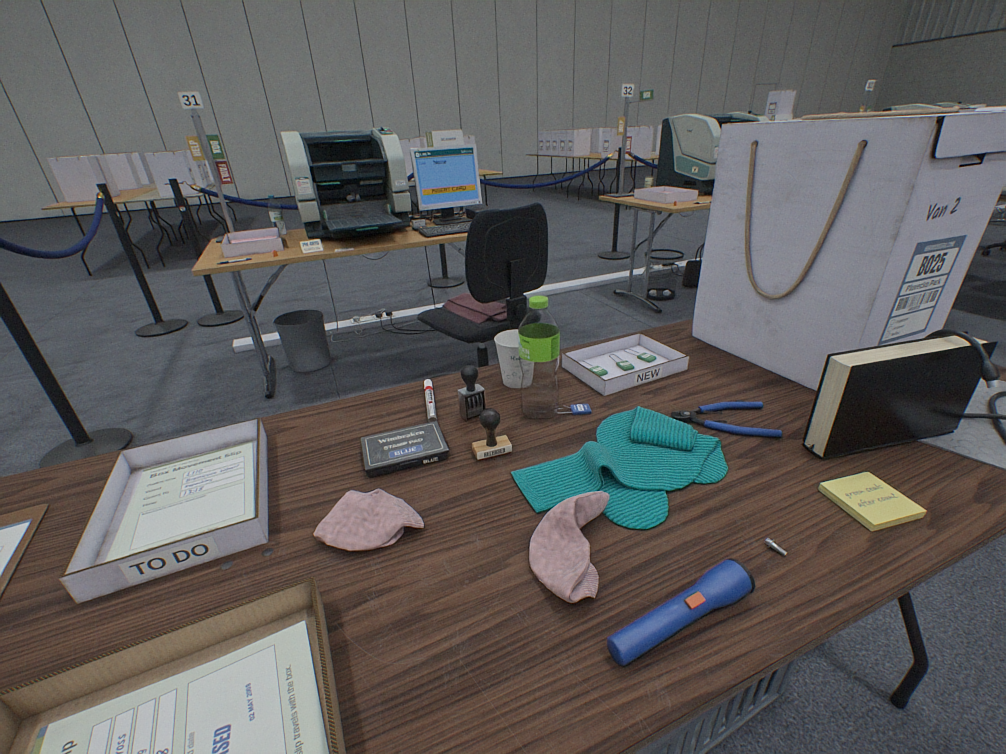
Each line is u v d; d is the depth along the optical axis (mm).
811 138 730
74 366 2951
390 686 415
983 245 4543
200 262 2105
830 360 621
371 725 388
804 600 470
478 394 780
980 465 636
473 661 431
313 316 2808
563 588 462
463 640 449
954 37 14972
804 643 432
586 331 3084
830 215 726
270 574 528
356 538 547
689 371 911
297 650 441
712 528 559
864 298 719
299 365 2700
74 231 7944
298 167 2176
